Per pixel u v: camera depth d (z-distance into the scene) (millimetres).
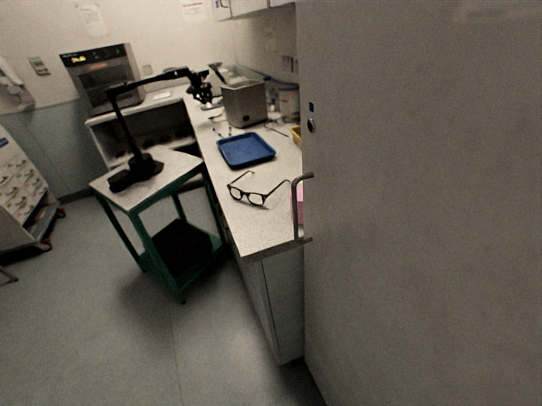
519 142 134
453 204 195
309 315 778
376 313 373
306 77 358
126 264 1800
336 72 287
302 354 1129
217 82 1690
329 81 308
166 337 1352
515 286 160
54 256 1917
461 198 185
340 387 684
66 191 2482
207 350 1288
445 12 148
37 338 1365
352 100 279
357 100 271
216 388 1135
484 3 129
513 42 123
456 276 210
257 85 1146
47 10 1680
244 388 1130
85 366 1227
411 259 266
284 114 1210
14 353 1305
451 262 212
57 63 1859
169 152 1435
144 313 1477
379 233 311
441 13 151
